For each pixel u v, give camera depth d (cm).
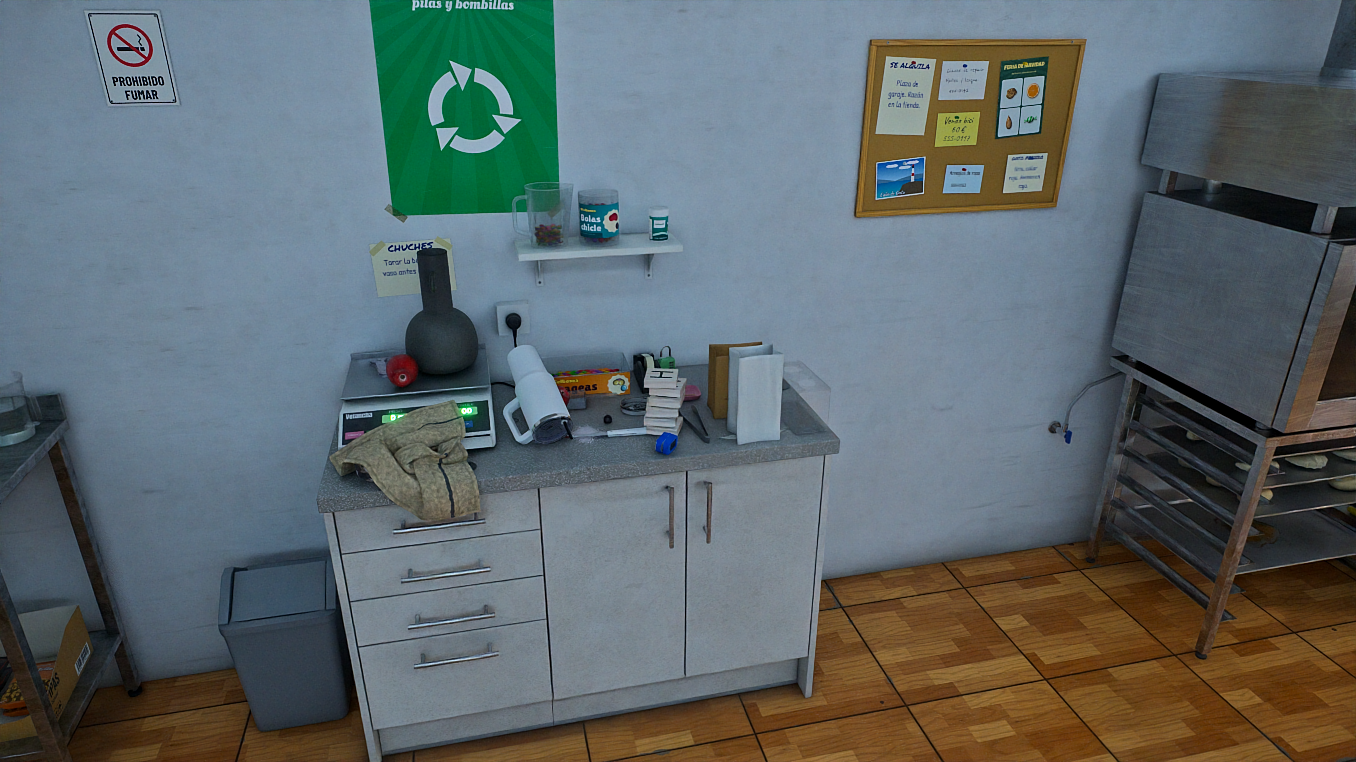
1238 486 249.6
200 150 200.4
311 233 213.3
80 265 203.9
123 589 238.0
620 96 217.9
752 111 227.3
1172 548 273.3
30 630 223.7
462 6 201.4
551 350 240.2
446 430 196.7
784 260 246.3
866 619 277.7
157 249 206.5
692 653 229.2
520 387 205.4
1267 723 237.8
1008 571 301.9
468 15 202.4
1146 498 282.1
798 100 229.1
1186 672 256.0
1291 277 214.5
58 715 208.1
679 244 221.5
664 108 221.6
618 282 237.1
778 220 241.1
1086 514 314.1
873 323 261.4
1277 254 217.6
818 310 255.2
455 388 207.4
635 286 238.7
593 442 206.5
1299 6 253.4
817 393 266.5
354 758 225.4
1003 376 280.8
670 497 203.2
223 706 242.0
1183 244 246.1
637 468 198.3
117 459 223.7
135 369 216.0
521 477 192.1
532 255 212.8
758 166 233.6
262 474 234.5
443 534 197.6
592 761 224.8
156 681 250.9
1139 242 262.3
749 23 218.4
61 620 224.9
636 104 219.6
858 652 263.4
